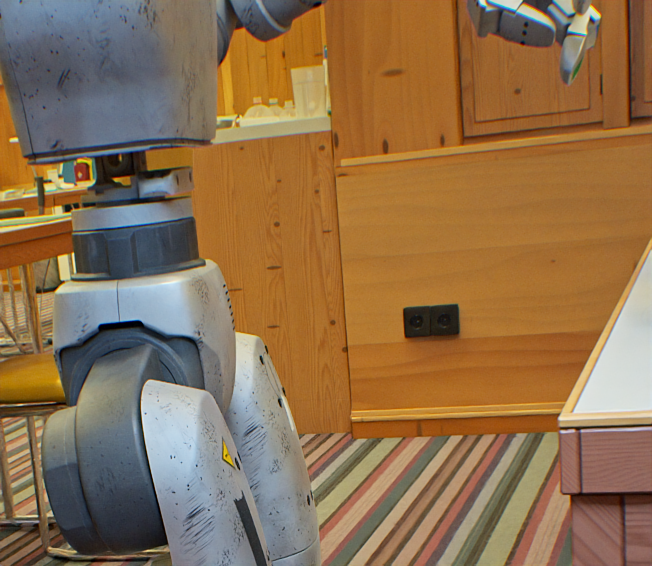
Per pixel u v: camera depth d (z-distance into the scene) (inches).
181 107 33.14
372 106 153.94
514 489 134.19
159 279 34.39
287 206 163.88
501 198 151.86
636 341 23.23
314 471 151.06
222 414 36.94
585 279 151.15
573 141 147.61
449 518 126.84
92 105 32.97
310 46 386.43
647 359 21.48
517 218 151.86
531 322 154.44
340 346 166.39
